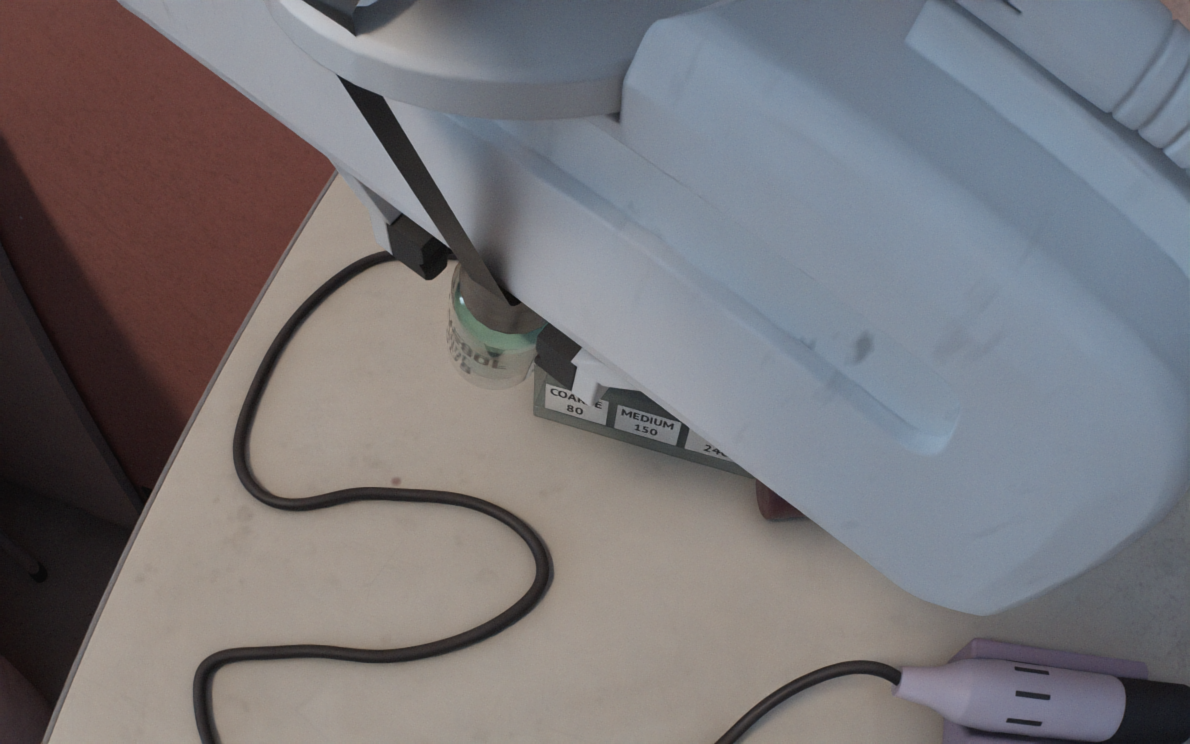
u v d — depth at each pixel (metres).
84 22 0.536
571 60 0.079
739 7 0.073
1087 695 0.225
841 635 0.272
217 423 0.302
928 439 0.097
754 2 0.073
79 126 0.619
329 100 0.125
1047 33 0.060
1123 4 0.056
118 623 0.253
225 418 0.303
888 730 0.253
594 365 0.162
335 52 0.080
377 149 0.127
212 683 0.246
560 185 0.105
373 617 0.265
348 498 0.286
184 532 0.275
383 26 0.079
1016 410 0.079
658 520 0.293
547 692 0.255
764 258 0.093
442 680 0.255
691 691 0.258
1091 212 0.070
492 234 0.125
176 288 0.754
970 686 0.229
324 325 0.331
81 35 0.546
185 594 0.262
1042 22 0.060
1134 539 0.082
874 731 0.252
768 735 0.251
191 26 0.137
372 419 0.308
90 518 1.186
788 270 0.092
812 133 0.071
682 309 0.107
